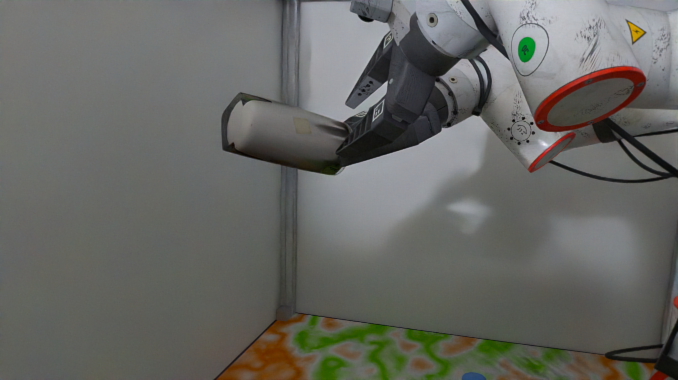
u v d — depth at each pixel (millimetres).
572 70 363
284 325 1276
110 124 703
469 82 743
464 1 443
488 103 763
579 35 367
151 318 821
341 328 1269
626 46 370
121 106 721
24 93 569
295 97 1242
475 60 767
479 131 1161
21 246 580
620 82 370
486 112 771
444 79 736
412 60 520
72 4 623
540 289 1178
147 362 819
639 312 1128
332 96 1239
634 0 1038
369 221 1262
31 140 583
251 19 1067
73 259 657
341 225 1283
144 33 755
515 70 413
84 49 648
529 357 1145
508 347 1189
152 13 768
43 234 609
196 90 896
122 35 711
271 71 1177
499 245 1188
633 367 1105
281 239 1299
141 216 781
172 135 840
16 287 577
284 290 1320
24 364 594
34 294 602
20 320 585
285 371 1066
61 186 630
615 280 1132
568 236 1144
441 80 739
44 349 621
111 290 729
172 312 876
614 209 1110
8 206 561
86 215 673
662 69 397
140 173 771
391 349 1170
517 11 398
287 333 1235
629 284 1125
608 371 1088
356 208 1266
